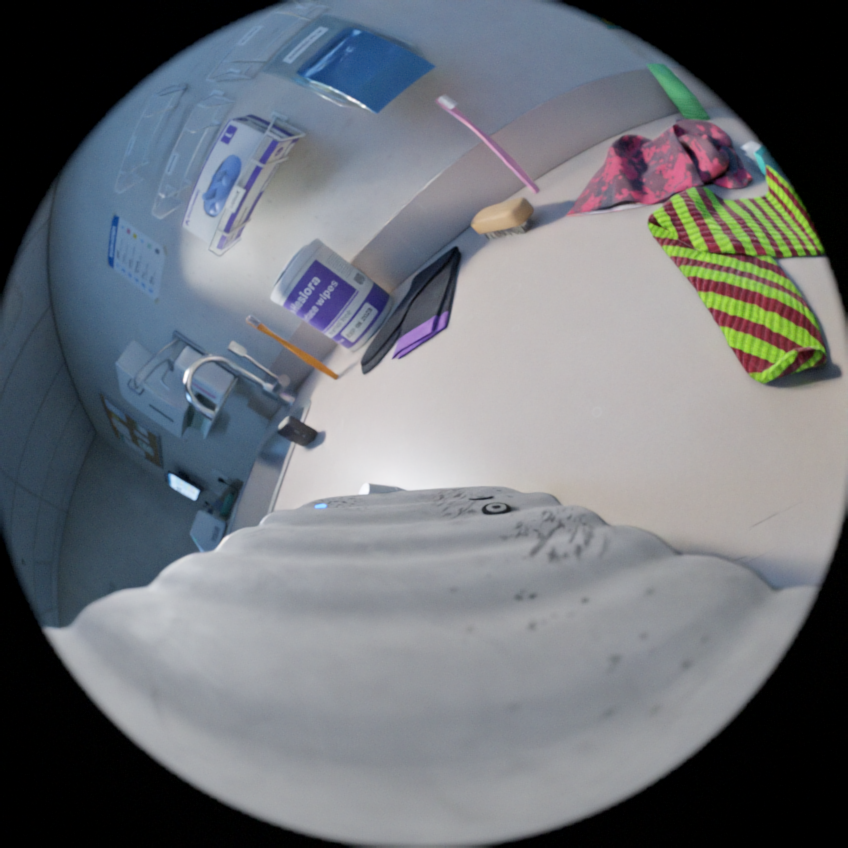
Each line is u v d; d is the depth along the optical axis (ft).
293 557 0.178
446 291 1.124
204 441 4.250
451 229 1.474
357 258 1.678
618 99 0.583
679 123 0.287
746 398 0.234
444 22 0.414
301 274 1.353
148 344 2.518
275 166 1.118
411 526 0.235
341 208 1.472
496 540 0.194
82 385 3.677
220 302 2.064
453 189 1.283
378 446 0.934
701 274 0.326
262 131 0.847
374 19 0.383
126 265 1.633
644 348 0.413
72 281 1.565
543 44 0.441
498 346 0.732
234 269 1.816
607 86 0.537
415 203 1.372
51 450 2.985
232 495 5.790
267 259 1.759
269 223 1.538
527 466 0.499
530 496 0.298
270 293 1.991
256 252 1.711
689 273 0.352
